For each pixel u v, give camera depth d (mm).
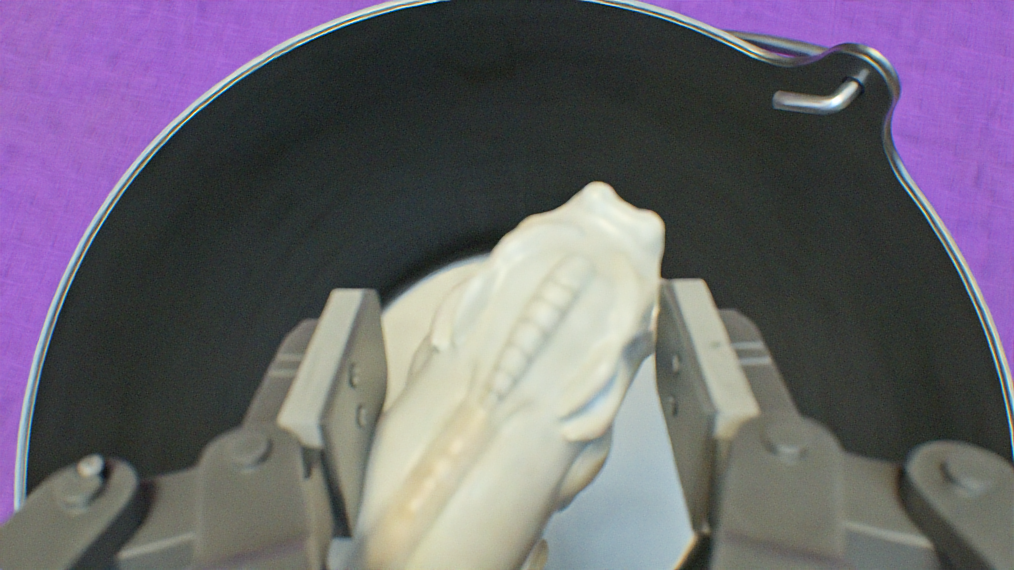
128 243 278
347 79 301
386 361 136
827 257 311
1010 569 71
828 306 324
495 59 311
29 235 506
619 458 454
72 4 540
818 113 247
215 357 349
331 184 352
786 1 513
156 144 267
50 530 81
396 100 322
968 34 502
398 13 276
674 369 113
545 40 300
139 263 288
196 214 302
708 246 387
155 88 523
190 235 305
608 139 354
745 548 69
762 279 364
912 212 259
